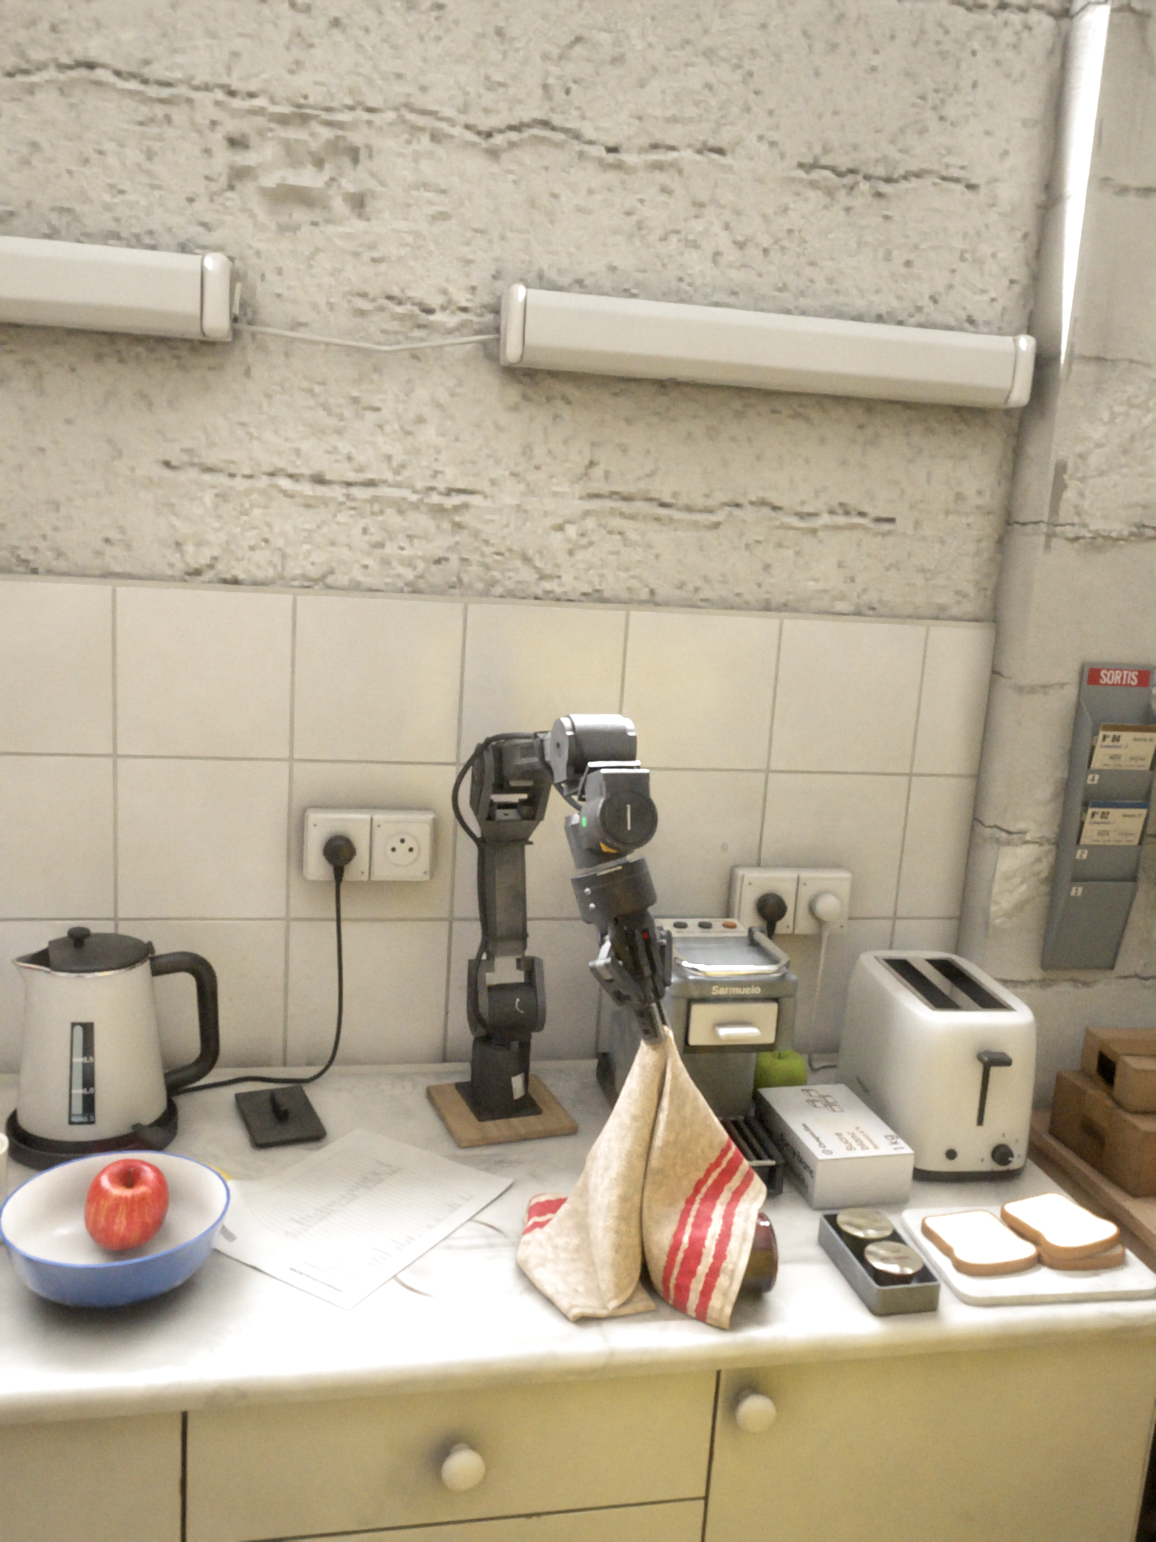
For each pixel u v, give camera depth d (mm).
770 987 1375
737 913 1697
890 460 1659
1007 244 1634
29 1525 1092
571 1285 1216
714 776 1686
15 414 1448
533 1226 1306
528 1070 1560
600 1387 1176
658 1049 1244
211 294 1388
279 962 1621
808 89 1545
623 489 1601
